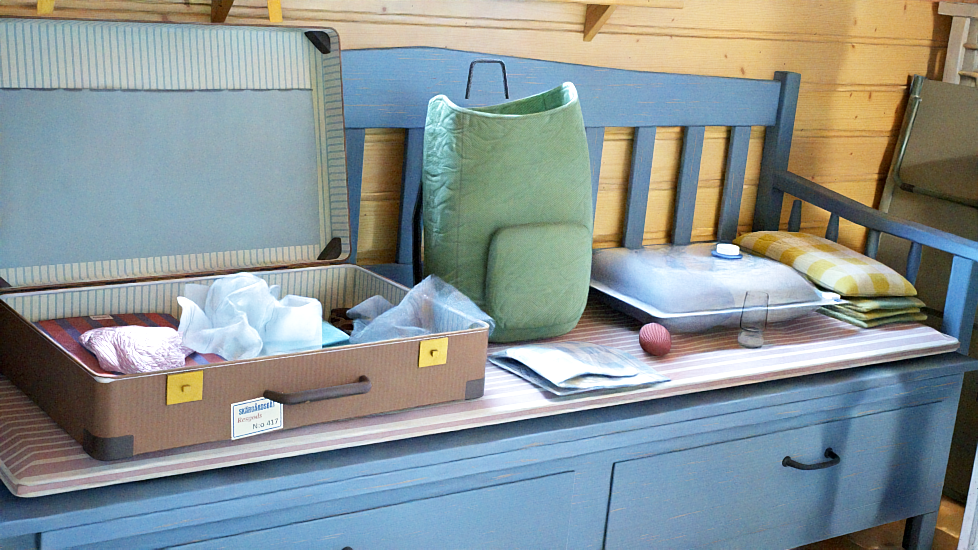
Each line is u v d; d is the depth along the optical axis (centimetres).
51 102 200.4
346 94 239.6
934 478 269.8
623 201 288.0
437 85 249.9
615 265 248.8
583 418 210.6
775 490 241.3
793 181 299.5
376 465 186.7
